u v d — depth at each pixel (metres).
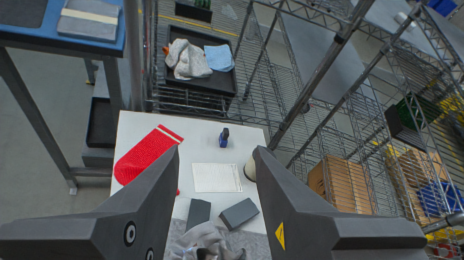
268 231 0.111
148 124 0.689
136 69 0.595
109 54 0.619
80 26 0.581
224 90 0.868
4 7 0.541
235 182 0.707
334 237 0.056
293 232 0.082
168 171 0.099
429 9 0.674
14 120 1.292
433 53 0.881
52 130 1.346
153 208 0.088
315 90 1.092
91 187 1.301
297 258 0.081
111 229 0.059
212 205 0.656
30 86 1.405
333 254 0.057
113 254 0.061
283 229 0.090
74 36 0.572
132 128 0.667
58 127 1.365
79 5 0.611
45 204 1.187
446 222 0.538
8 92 1.342
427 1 0.666
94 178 1.325
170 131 0.699
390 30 0.795
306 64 1.167
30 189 1.188
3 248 0.050
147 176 0.089
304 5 0.550
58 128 1.363
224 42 1.019
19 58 1.454
